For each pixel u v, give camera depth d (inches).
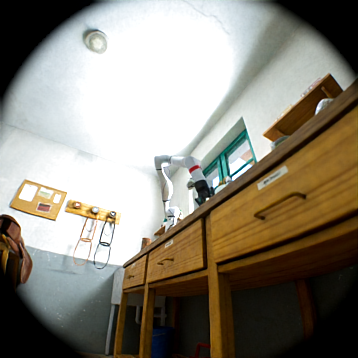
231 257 18.59
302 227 12.93
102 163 104.67
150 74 68.43
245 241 17.58
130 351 63.47
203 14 51.67
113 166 107.53
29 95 72.40
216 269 20.79
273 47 58.71
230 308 18.78
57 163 89.95
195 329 52.26
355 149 10.87
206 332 47.82
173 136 93.73
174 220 51.25
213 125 87.78
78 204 82.12
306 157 14.38
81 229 80.20
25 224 68.38
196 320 53.45
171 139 95.37
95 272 73.94
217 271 20.61
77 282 68.25
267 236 15.51
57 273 66.02
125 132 91.96
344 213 10.55
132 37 57.37
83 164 97.91
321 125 13.43
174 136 93.72
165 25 54.59
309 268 20.69
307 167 14.05
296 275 24.90
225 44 59.20
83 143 97.74
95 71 66.68
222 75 68.44
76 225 79.92
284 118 39.69
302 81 45.31
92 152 103.50
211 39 58.06
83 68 65.33
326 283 27.11
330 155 12.51
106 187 98.12
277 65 57.10
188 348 51.47
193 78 69.74
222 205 22.77
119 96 75.91
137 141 96.81
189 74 68.47
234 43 58.75
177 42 59.12
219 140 78.35
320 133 13.94
